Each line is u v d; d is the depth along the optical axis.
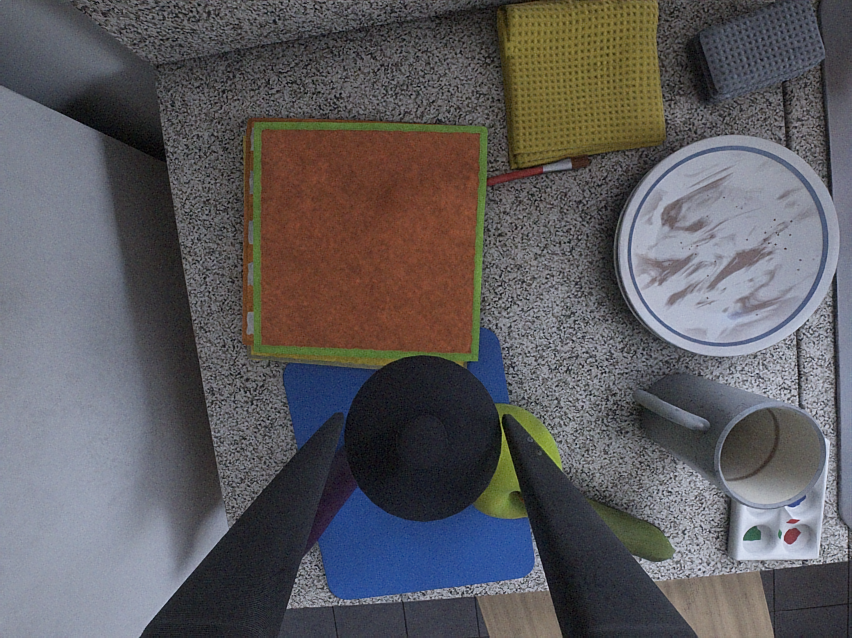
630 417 0.330
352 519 0.347
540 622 0.442
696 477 0.332
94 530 0.313
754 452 0.275
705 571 0.339
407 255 0.318
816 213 0.287
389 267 0.319
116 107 0.403
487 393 0.165
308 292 0.325
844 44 0.293
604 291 0.323
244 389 0.346
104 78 0.353
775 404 0.228
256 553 0.095
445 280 0.318
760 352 0.320
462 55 0.313
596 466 0.336
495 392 0.331
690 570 0.339
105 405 0.339
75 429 0.308
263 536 0.100
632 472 0.334
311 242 0.321
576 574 0.091
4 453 0.255
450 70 0.314
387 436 0.158
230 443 0.351
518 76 0.305
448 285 0.318
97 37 0.302
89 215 0.345
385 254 0.318
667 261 0.304
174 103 0.328
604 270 0.321
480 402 0.162
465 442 0.157
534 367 0.331
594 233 0.319
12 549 0.252
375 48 0.316
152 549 0.370
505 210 0.321
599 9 0.288
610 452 0.334
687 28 0.302
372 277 0.321
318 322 0.326
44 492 0.278
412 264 0.318
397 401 0.162
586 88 0.305
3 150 0.276
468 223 0.312
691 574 0.339
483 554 0.344
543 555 0.105
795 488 0.237
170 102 0.328
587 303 0.324
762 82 0.290
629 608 0.082
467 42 0.312
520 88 0.305
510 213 0.321
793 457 0.248
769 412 0.261
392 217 0.314
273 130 0.315
